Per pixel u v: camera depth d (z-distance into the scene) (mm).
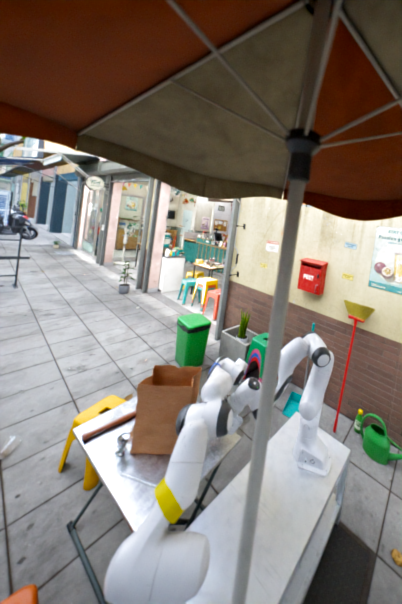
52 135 800
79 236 7926
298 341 1171
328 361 1141
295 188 473
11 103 661
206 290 4176
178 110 799
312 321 2449
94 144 941
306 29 559
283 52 607
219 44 588
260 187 1395
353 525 1351
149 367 2466
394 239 2025
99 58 557
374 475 1657
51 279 4683
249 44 592
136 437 1083
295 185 473
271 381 482
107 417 1246
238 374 1234
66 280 4749
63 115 779
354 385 2146
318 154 1030
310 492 1096
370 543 1282
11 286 4061
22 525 1160
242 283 3100
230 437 1230
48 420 1725
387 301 2027
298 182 472
